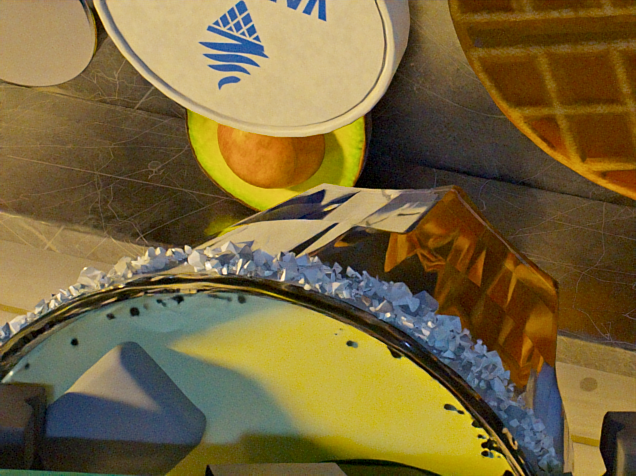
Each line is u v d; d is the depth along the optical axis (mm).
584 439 679
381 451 230
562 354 682
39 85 671
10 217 725
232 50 573
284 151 682
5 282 741
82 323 233
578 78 635
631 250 702
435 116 720
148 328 232
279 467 183
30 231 726
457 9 627
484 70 642
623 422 228
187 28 572
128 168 740
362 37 553
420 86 711
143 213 722
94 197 729
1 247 755
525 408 236
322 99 576
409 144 734
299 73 571
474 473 228
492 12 624
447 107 715
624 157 652
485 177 734
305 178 696
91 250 723
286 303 227
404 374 227
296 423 231
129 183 734
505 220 715
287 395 230
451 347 223
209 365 231
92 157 745
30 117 763
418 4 684
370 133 694
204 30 571
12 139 754
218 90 587
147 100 762
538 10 618
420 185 730
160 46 581
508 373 233
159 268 230
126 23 579
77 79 766
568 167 717
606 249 703
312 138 687
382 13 543
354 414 229
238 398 232
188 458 235
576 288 689
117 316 232
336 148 693
